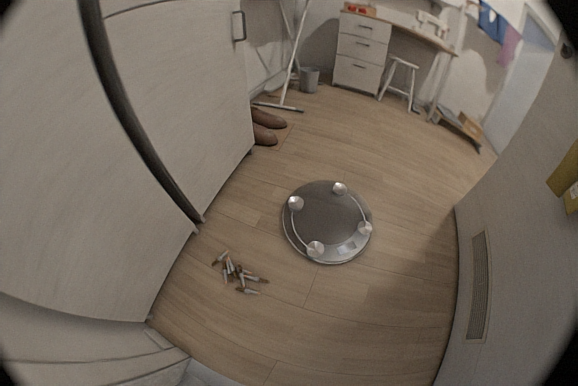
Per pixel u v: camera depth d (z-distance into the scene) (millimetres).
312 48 1388
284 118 977
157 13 131
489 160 892
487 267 245
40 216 67
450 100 1034
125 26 99
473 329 159
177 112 317
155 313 385
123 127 278
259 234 576
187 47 247
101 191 194
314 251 512
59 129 84
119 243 248
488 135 1190
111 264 224
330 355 332
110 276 218
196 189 479
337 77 1215
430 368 193
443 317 317
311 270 502
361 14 673
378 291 441
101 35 77
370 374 261
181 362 252
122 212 251
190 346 336
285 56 1361
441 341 254
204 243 553
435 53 778
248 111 603
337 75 1200
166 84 255
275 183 698
